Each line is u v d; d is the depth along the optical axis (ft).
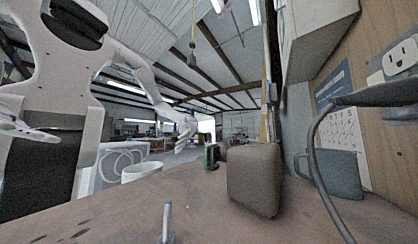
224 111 39.195
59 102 1.001
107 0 5.119
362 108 0.761
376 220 0.478
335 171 0.665
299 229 0.433
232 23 7.284
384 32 0.574
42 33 0.912
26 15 0.850
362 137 0.784
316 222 0.467
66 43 1.019
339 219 0.310
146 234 0.410
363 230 0.429
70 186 1.011
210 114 43.325
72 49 1.050
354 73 0.804
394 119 0.376
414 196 0.509
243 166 0.568
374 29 0.626
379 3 0.586
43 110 0.934
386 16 0.558
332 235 0.408
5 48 9.440
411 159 0.508
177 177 0.939
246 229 0.432
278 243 0.378
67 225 0.450
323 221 0.472
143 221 0.471
